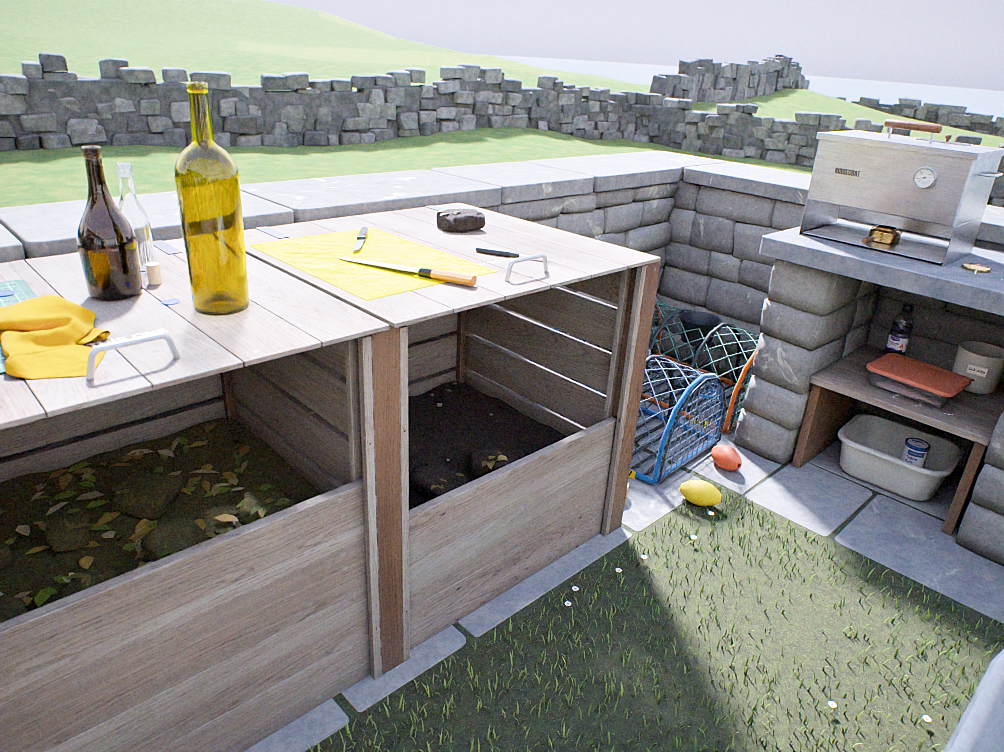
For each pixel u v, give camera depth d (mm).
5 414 857
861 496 2301
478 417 2177
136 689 1142
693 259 3097
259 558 1228
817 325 2231
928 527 2158
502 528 1705
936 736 1466
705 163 3166
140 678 1140
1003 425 1917
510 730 1419
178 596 1139
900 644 1707
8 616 1118
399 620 1522
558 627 1710
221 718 1290
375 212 2022
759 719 1491
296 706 1418
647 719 1480
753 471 2412
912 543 2080
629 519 2125
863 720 1498
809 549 2036
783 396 2376
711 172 2919
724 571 1930
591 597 1812
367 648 1510
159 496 1423
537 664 1602
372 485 1330
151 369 995
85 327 1069
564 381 2055
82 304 1219
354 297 1323
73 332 1045
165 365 1010
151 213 1743
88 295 1262
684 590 1852
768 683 1581
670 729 1459
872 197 2083
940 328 2448
